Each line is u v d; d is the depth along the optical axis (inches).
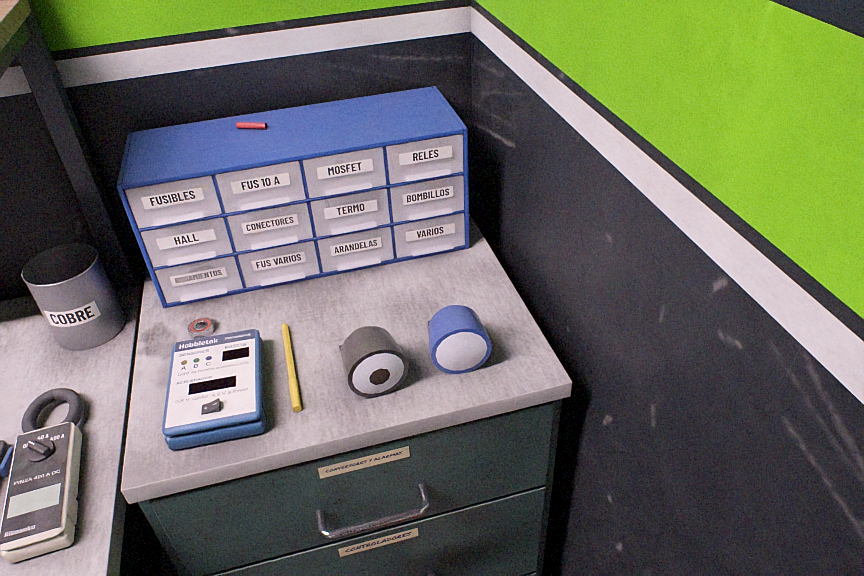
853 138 13.53
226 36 33.23
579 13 23.92
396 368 27.84
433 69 37.17
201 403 26.99
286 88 35.60
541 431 30.44
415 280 34.96
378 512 30.82
